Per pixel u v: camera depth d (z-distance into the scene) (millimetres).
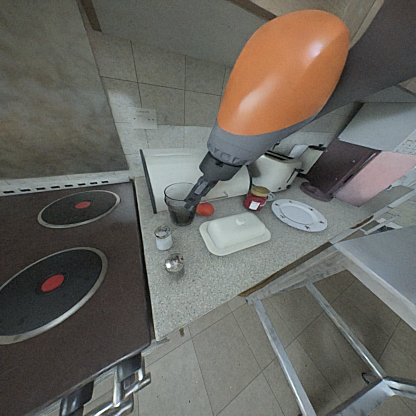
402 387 532
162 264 300
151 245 337
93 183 537
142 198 497
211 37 308
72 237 341
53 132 423
